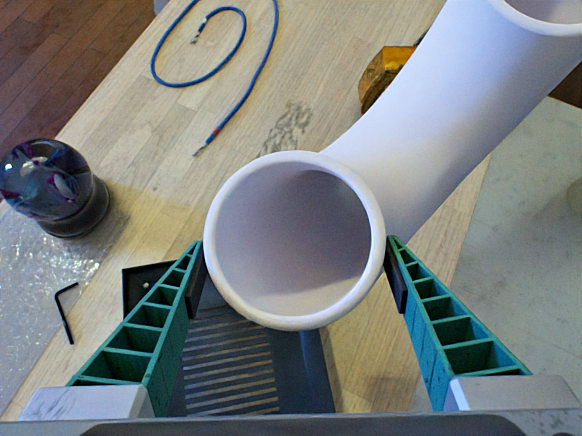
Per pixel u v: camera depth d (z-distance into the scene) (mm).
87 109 651
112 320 528
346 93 682
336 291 189
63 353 510
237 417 74
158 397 106
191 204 594
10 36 1655
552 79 182
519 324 687
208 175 613
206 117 653
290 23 738
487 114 192
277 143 639
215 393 462
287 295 183
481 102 189
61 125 1502
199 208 592
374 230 144
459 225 596
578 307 702
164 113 653
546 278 719
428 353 112
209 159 624
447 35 189
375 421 59
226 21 734
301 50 714
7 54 1619
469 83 187
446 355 106
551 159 815
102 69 1607
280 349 482
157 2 1560
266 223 201
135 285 507
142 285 507
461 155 200
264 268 190
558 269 727
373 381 511
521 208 771
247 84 681
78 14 1714
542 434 69
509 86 182
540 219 763
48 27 1680
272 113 661
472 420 59
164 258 562
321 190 234
